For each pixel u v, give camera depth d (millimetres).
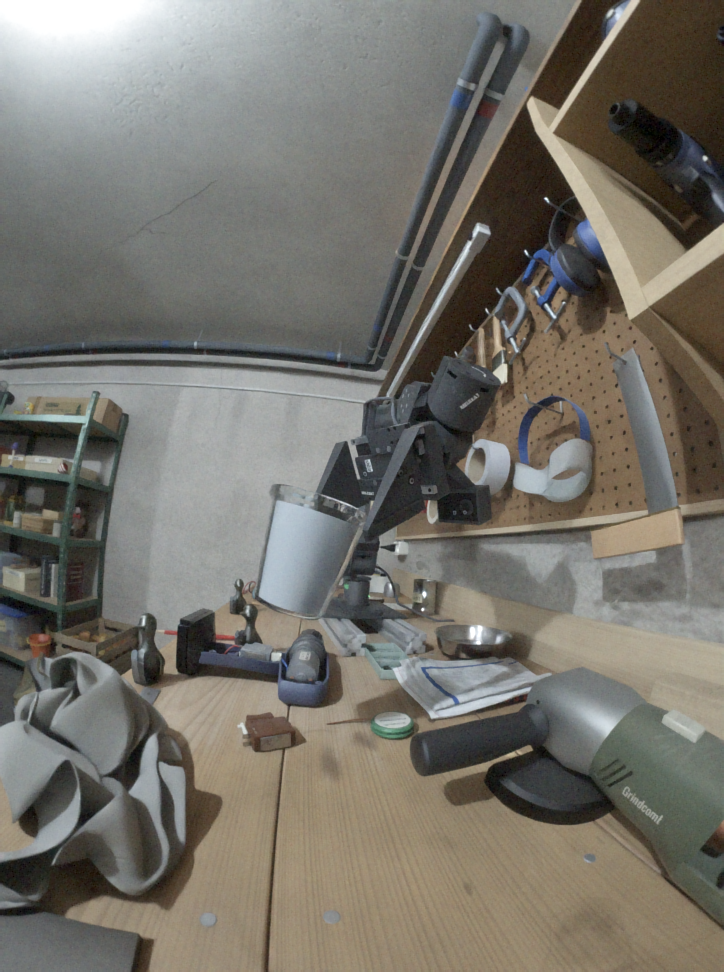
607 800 126
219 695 307
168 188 770
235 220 986
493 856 114
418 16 256
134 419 1844
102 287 1233
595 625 376
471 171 743
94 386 1809
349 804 168
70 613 1564
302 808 158
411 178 806
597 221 168
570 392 478
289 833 132
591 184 169
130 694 180
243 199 887
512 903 77
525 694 340
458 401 315
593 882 76
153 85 362
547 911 66
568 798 136
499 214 484
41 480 1614
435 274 691
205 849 104
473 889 91
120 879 55
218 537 1852
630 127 119
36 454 1650
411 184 832
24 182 484
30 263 896
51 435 1668
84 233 857
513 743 160
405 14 254
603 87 115
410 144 672
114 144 516
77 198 672
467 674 402
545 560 545
